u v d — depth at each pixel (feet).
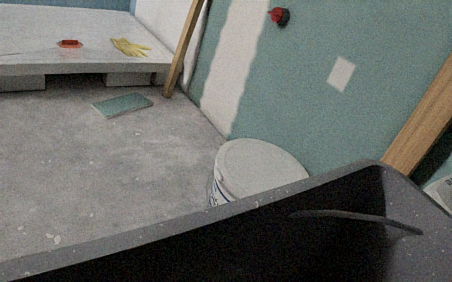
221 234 0.501
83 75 3.756
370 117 1.893
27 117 2.712
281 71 2.531
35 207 1.934
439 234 0.700
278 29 2.483
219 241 0.513
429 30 1.476
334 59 2.067
